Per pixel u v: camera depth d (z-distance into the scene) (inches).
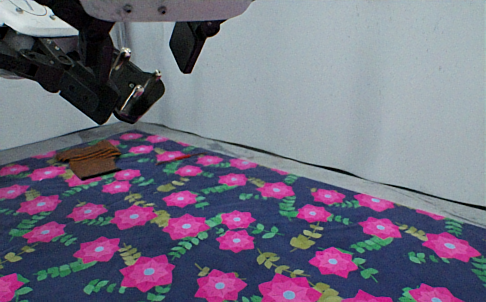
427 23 24.27
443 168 26.13
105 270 18.85
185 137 40.26
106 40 8.54
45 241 21.30
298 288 17.62
